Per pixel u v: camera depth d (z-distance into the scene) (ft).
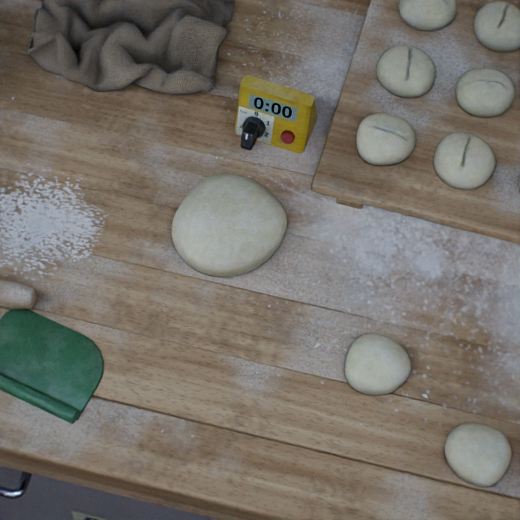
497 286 5.129
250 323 5.042
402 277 5.141
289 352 4.991
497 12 5.490
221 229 5.004
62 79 5.534
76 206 5.261
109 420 4.857
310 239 5.210
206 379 4.936
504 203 5.197
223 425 4.856
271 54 5.608
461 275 5.149
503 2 5.532
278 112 5.273
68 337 4.991
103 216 5.242
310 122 5.314
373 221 5.249
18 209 5.250
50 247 5.174
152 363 4.962
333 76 5.562
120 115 5.457
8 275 5.118
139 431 4.840
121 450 4.806
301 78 5.555
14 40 5.620
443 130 5.346
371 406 4.898
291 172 5.347
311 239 5.211
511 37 5.459
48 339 4.986
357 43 5.537
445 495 4.749
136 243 5.190
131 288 5.101
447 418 4.881
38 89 5.509
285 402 4.900
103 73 5.450
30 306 4.939
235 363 4.967
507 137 5.336
